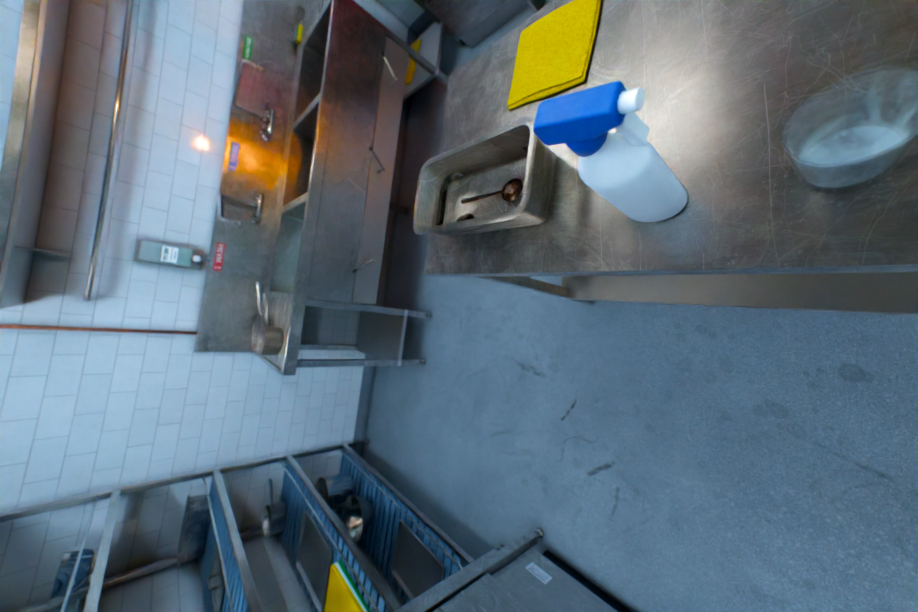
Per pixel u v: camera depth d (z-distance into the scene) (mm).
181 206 1875
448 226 658
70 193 1617
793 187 375
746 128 411
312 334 2386
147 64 1770
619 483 1277
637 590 1198
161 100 1807
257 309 2122
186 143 1879
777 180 385
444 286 2202
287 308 1722
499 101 737
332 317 2478
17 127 1326
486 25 2099
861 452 882
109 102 1687
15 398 1548
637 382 1272
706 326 1138
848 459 895
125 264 1742
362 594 1390
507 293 1796
